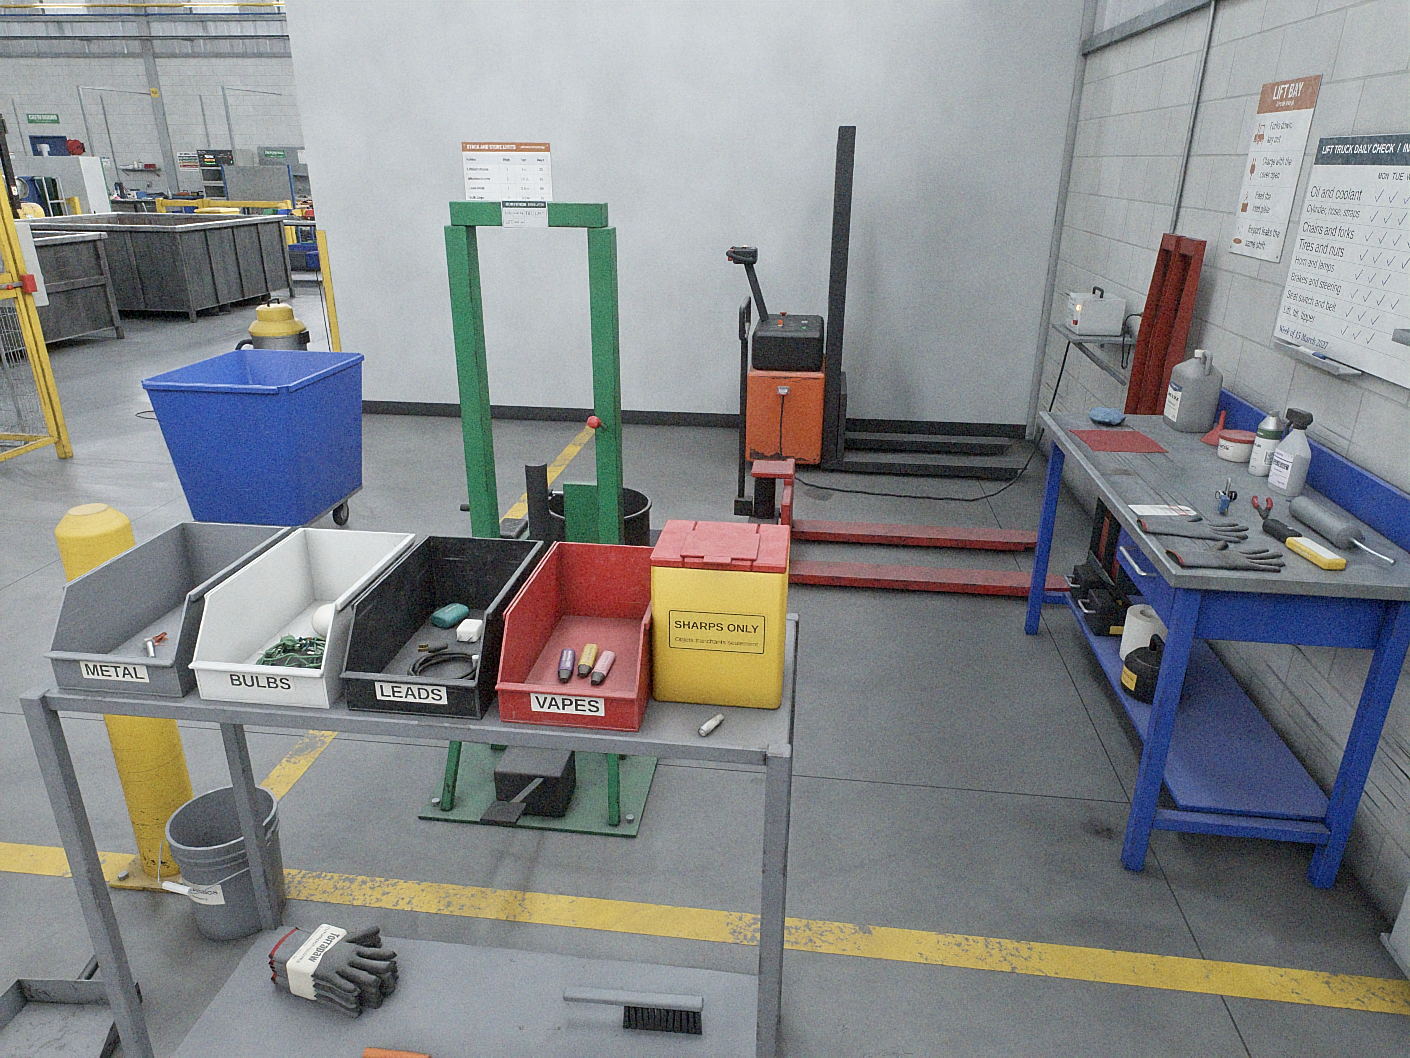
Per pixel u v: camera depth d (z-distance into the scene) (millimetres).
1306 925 2359
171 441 4226
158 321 10760
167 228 10300
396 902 2410
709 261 6280
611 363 2502
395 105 6173
